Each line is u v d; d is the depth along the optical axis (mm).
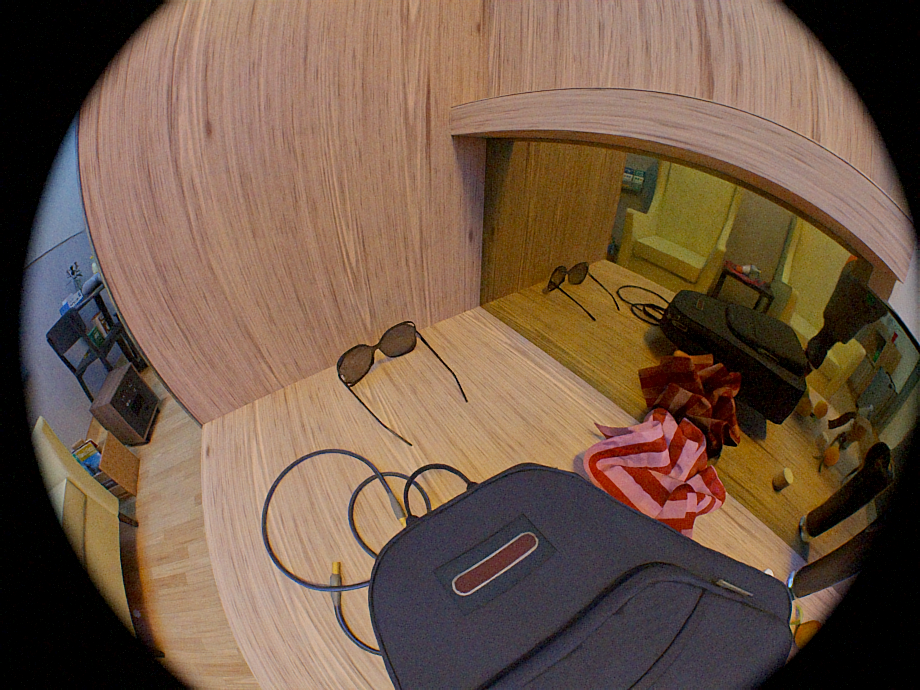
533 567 114
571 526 136
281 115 169
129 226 98
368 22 145
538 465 185
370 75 197
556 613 88
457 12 180
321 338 353
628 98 128
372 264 349
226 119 130
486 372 391
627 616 70
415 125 271
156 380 858
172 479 493
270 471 235
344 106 207
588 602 90
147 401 618
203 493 180
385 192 304
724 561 80
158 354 179
